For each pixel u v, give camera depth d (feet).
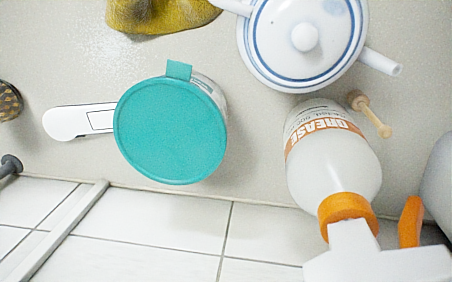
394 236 1.298
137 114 1.032
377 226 0.690
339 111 1.047
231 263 1.138
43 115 1.351
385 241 1.269
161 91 0.980
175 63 0.942
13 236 1.219
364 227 0.646
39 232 1.246
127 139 1.086
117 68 1.254
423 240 1.285
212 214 1.387
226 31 1.123
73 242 1.203
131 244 1.206
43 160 1.547
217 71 1.198
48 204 1.404
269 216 1.385
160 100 0.995
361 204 0.693
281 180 1.392
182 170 1.114
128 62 1.235
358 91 1.127
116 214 1.362
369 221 0.685
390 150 1.246
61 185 1.542
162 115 1.020
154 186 1.519
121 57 1.229
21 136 1.495
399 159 1.259
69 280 1.047
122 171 1.504
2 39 1.269
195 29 1.136
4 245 1.176
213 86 1.147
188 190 1.499
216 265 1.128
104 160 1.489
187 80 0.962
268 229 1.308
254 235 1.272
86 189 1.522
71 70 1.289
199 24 1.117
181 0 1.076
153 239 1.233
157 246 1.206
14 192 1.477
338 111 1.043
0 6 1.205
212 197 1.483
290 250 1.204
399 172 1.286
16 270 1.030
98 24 1.178
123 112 1.037
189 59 1.192
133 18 1.064
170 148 1.077
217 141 1.036
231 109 1.265
